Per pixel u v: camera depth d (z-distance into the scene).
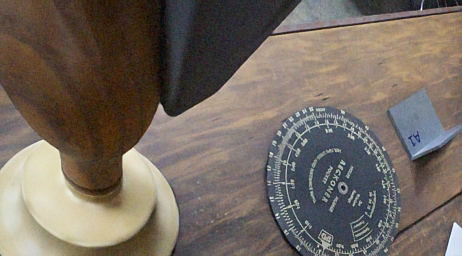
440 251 0.303
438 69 0.332
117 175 0.099
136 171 0.126
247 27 0.052
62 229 0.115
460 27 0.361
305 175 0.233
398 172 0.286
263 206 0.218
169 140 0.192
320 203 0.237
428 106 0.312
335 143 0.250
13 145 0.156
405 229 0.291
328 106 0.255
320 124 0.245
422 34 0.325
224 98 0.213
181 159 0.195
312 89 0.249
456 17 0.359
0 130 0.154
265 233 0.216
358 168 0.259
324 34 0.261
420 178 0.299
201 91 0.058
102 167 0.085
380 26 0.296
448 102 0.334
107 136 0.058
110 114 0.051
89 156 0.066
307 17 1.453
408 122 0.295
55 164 0.112
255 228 0.213
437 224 0.305
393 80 0.296
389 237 0.269
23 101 0.050
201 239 0.195
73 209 0.113
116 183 0.105
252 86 0.224
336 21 0.272
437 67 0.331
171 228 0.177
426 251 0.293
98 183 0.096
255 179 0.217
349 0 1.596
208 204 0.200
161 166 0.188
